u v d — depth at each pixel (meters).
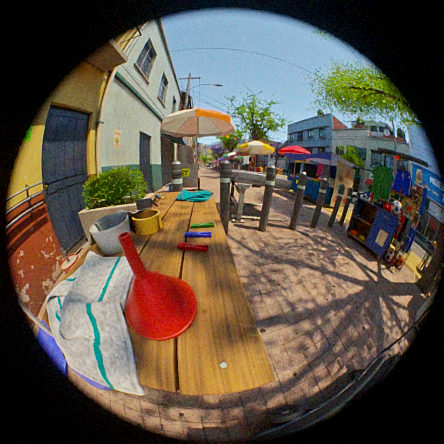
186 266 0.229
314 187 3.567
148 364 0.063
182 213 0.480
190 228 0.370
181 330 0.113
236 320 0.139
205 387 0.052
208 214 0.477
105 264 0.186
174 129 2.874
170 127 2.658
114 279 0.162
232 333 0.121
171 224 0.389
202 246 0.280
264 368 0.074
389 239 0.758
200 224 0.376
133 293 0.105
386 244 0.810
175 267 0.224
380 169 0.997
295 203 1.684
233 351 0.098
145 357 0.071
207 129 3.265
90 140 0.844
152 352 0.080
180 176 1.235
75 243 0.897
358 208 1.481
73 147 0.587
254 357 0.089
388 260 0.817
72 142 0.527
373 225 1.081
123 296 0.139
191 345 0.101
